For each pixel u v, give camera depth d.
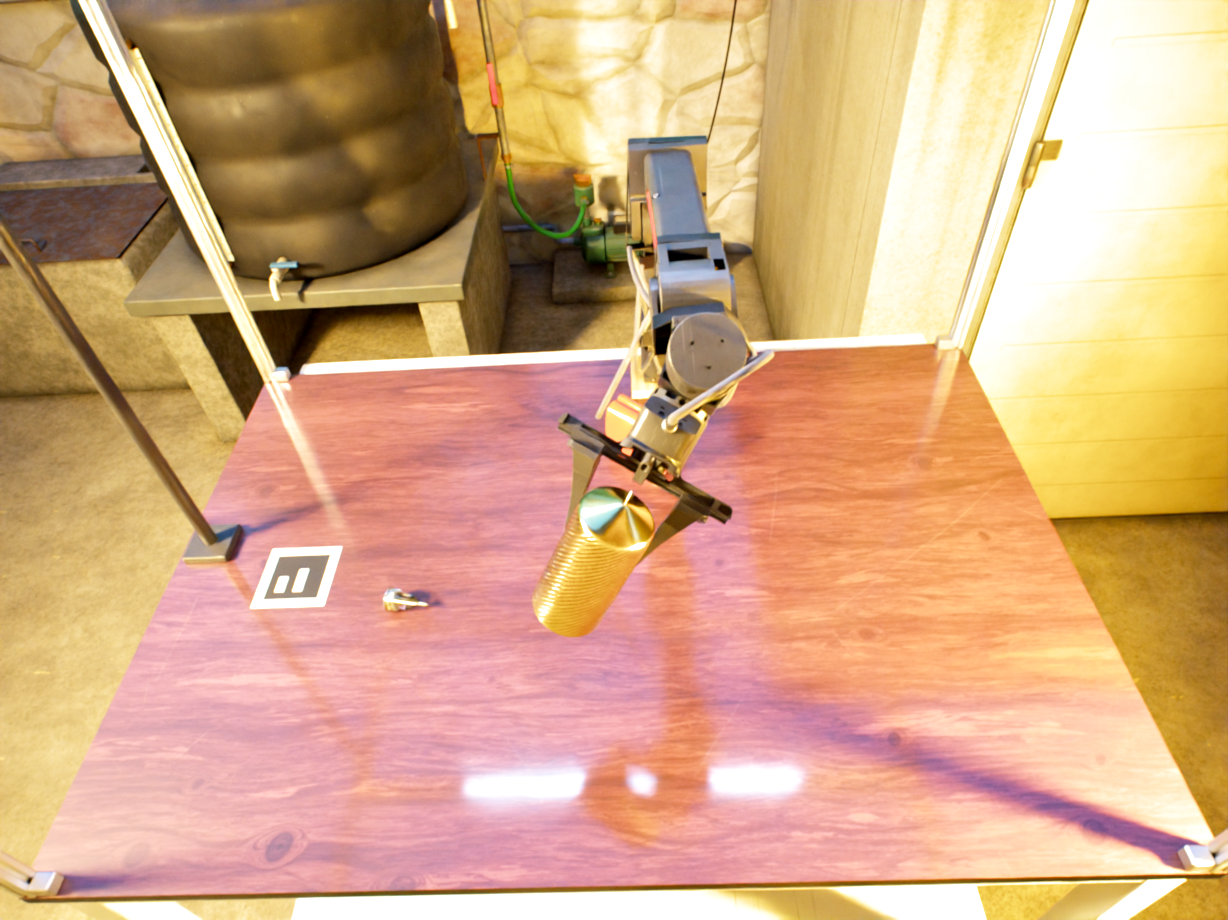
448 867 0.761
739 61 2.611
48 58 2.601
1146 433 1.847
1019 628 0.907
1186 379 1.730
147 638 0.969
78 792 0.836
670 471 0.660
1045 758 0.801
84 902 0.775
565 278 2.947
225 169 1.886
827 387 1.222
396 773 0.830
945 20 1.219
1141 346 1.665
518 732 0.854
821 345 1.302
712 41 2.567
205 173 1.900
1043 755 0.803
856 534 1.017
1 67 2.621
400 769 0.833
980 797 0.777
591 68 2.626
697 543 1.022
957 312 1.232
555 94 2.685
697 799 0.792
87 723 1.836
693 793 0.797
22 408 2.686
